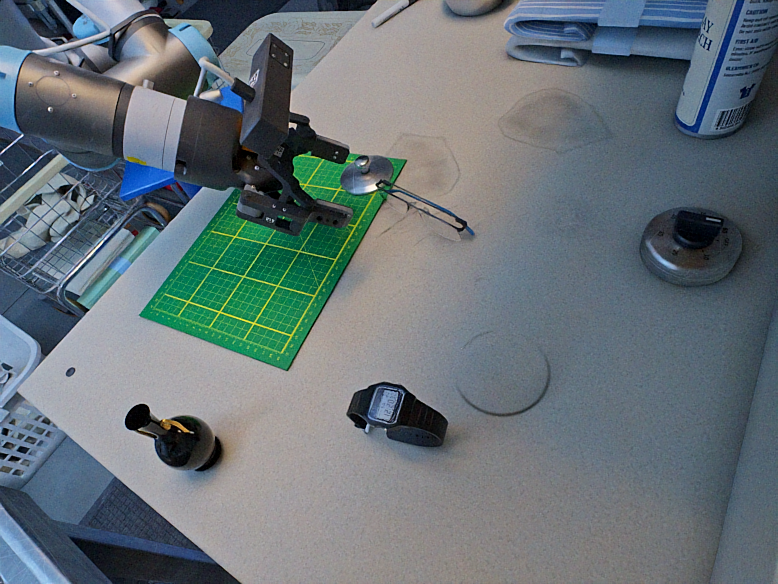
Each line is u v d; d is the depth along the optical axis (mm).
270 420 436
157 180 757
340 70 750
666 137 507
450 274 477
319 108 704
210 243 590
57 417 501
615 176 494
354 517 371
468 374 414
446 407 402
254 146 360
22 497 473
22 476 1496
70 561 406
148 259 609
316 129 675
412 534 354
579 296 428
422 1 810
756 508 265
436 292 469
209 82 494
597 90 575
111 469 450
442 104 635
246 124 358
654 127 519
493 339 426
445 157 575
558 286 439
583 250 454
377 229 537
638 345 390
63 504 1448
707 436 341
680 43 535
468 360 421
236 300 526
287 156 448
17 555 402
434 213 529
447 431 390
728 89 445
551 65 624
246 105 379
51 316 1951
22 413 1544
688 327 388
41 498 1479
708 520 314
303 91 742
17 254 1518
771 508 245
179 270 577
